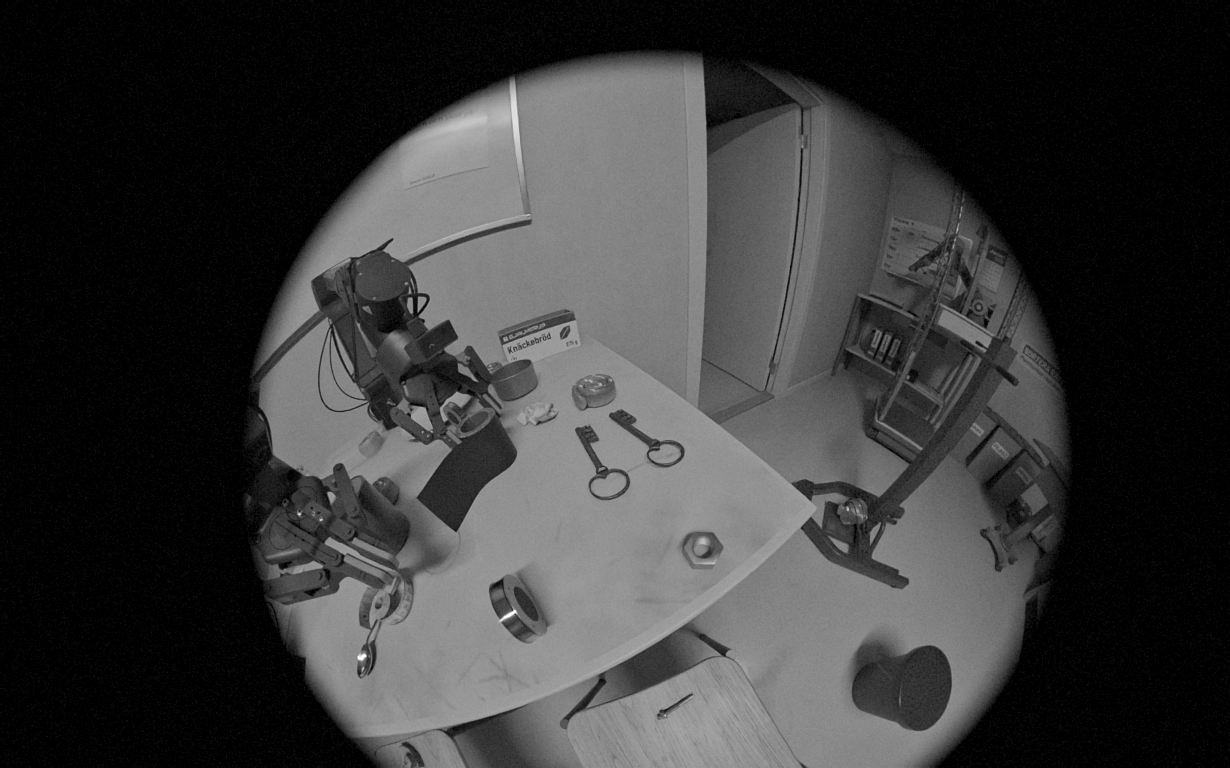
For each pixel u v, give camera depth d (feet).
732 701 0.911
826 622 2.194
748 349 5.362
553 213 1.266
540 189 1.055
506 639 0.488
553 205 1.213
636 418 1.125
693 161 1.282
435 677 0.360
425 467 0.974
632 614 0.558
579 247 1.602
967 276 1.486
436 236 0.864
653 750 0.732
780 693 1.721
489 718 0.974
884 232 3.284
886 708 0.917
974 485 3.102
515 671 0.429
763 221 3.078
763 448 4.335
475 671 0.407
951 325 1.965
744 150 2.130
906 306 4.117
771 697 1.709
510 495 0.839
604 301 2.103
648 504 0.798
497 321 1.663
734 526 0.725
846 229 2.782
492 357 1.841
